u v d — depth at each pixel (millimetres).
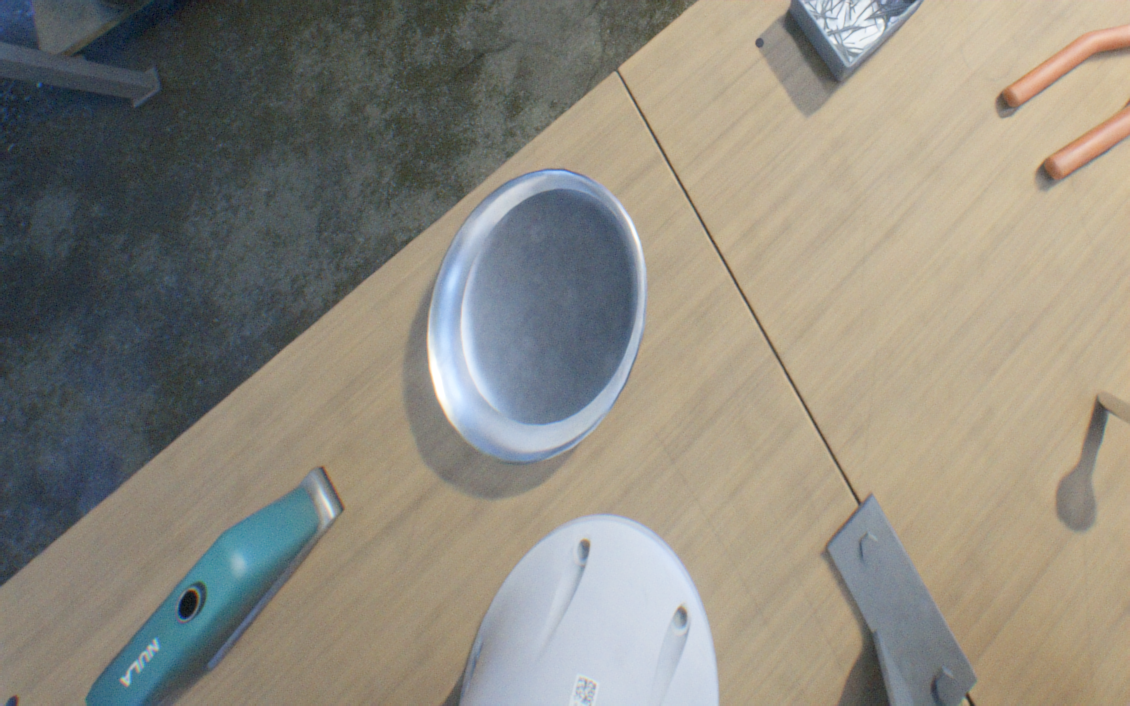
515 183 313
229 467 303
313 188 1140
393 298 328
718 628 274
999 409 300
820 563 281
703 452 298
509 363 303
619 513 291
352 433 306
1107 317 313
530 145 355
